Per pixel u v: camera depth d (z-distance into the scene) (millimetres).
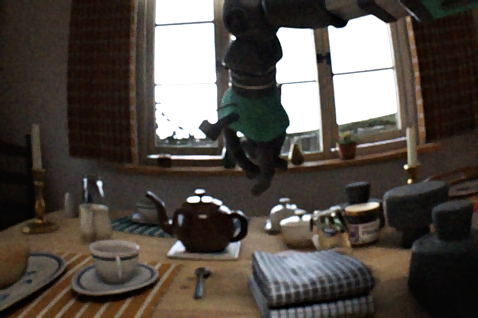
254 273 448
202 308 404
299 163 1553
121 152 1461
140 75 1875
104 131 1480
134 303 409
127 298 422
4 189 1468
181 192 1486
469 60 1518
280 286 361
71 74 1571
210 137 420
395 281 436
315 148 5445
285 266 437
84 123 1493
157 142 1799
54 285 456
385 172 1482
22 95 1647
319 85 1827
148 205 937
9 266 452
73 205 890
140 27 1963
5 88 1660
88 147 1470
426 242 418
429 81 1517
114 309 394
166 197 1478
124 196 1477
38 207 727
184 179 1508
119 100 1542
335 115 1792
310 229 621
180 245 707
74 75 1587
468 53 1530
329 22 373
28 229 685
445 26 1578
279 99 468
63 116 1612
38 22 1785
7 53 1730
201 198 738
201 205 701
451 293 337
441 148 1496
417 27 1588
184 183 1502
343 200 1450
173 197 1478
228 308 404
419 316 347
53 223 742
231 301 426
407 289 406
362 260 556
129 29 1658
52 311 398
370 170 1491
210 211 695
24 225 736
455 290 337
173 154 1752
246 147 535
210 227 662
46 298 425
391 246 604
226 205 1463
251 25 418
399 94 1808
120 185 1496
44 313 396
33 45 1741
